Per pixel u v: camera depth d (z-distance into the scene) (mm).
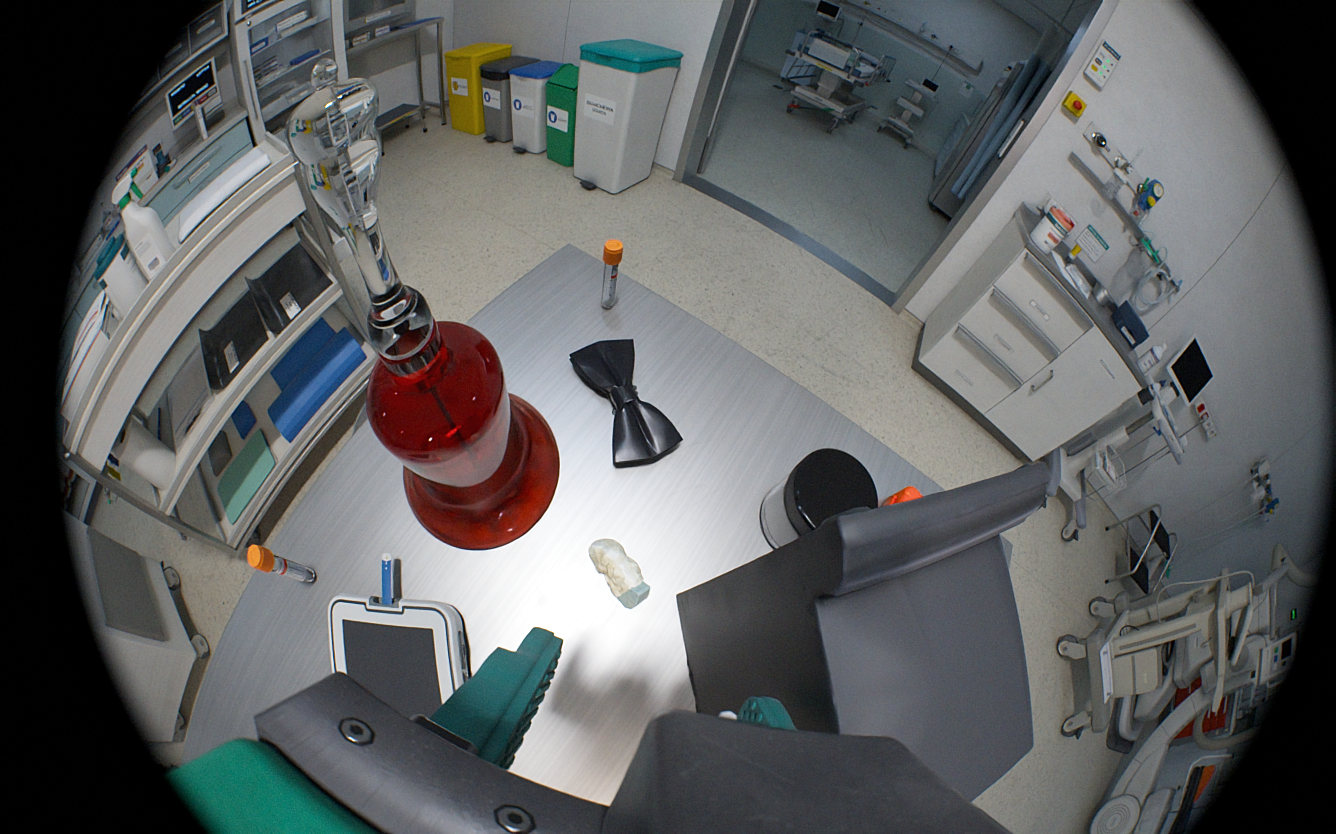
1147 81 389
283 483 786
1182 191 566
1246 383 623
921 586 107
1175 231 704
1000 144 2046
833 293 1945
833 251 2146
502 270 1533
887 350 1847
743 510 334
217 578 608
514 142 1993
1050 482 1537
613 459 316
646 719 237
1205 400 919
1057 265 1054
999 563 117
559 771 201
